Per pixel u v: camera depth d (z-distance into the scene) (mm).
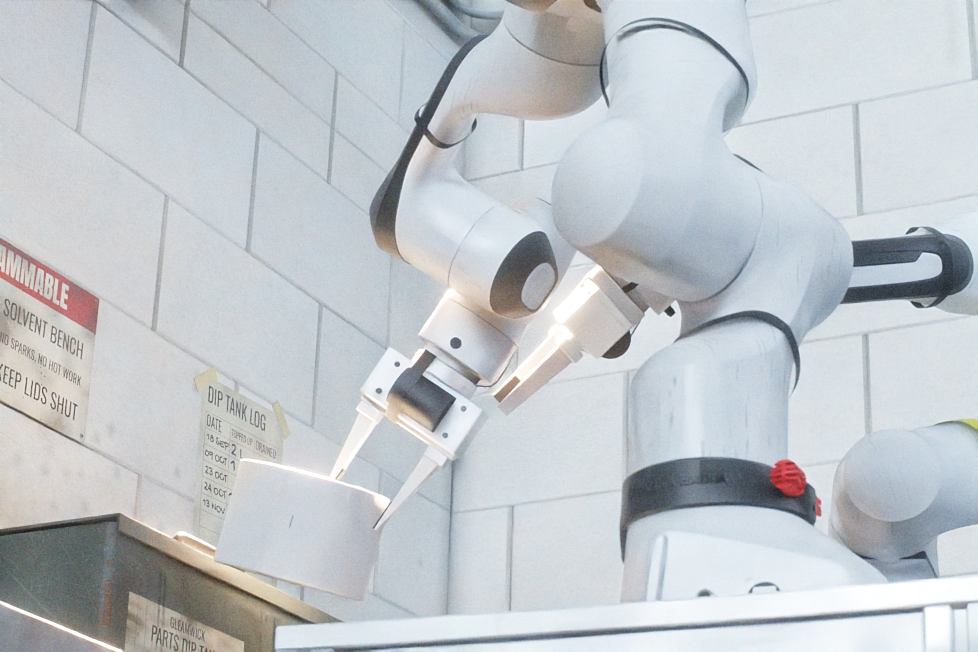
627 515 1466
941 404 3269
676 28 1589
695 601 1248
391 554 3404
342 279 3398
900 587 1208
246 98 3222
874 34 3555
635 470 1478
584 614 1269
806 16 3630
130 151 2933
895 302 3366
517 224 2057
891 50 3529
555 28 1869
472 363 2126
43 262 2727
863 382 3343
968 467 2077
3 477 2589
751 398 1467
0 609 1477
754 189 1531
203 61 3130
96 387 2785
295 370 3231
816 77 3578
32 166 2732
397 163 2068
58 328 2723
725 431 1452
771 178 1567
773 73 3620
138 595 2091
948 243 2128
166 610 2128
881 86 3514
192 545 2261
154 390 2900
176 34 3076
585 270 3656
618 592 3411
